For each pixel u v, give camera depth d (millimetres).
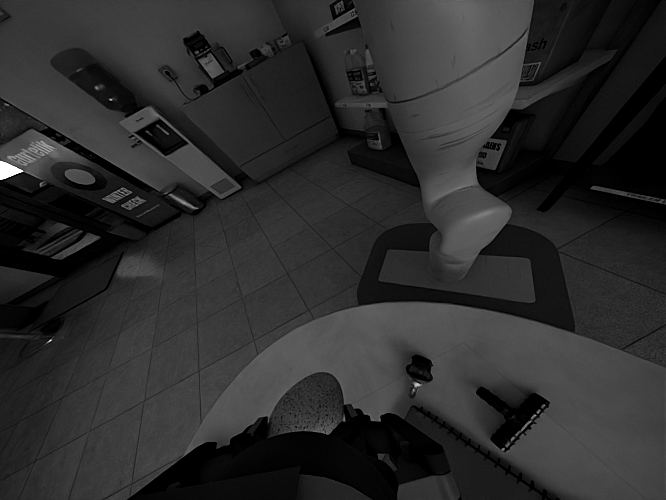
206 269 1459
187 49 1385
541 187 909
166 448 766
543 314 407
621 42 543
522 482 173
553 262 460
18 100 1393
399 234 673
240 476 52
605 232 705
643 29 531
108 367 1167
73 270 2524
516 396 213
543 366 220
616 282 609
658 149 538
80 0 1221
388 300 541
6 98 1368
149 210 2275
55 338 1598
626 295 583
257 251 1376
